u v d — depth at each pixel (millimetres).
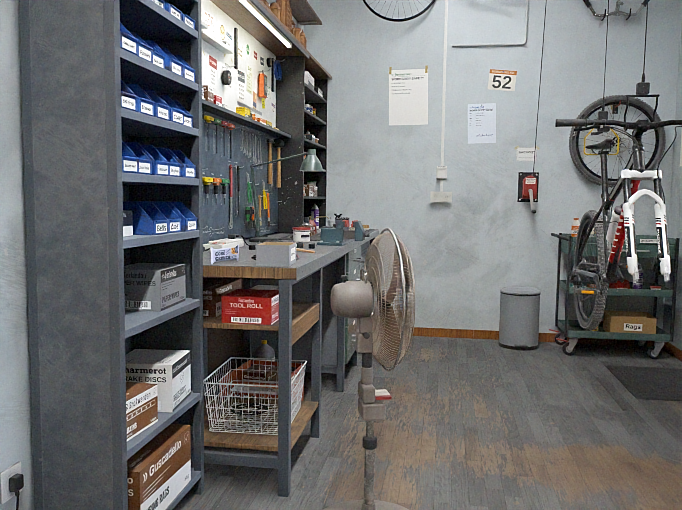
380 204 5147
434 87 5005
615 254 3072
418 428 3108
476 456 2780
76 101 1707
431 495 2410
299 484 2486
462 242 5077
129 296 2081
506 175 4982
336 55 5096
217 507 2294
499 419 3251
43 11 1699
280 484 2379
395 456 2768
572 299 4989
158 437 2162
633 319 4571
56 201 1740
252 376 3300
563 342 4929
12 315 1740
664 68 4747
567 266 4546
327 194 5204
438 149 5042
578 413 3360
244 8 3201
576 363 4388
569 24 4818
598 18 4785
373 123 5100
